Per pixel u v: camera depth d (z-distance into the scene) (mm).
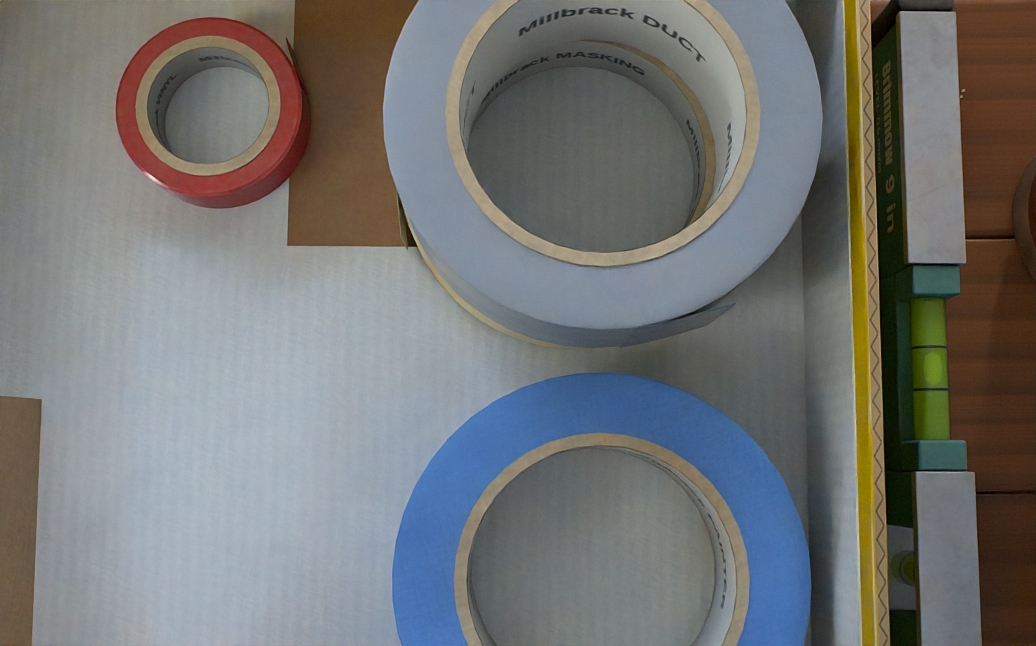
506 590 365
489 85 355
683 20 325
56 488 369
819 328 356
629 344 344
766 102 311
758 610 330
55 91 385
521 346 375
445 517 333
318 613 364
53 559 367
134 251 379
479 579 366
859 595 314
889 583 365
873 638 303
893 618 356
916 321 355
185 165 363
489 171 382
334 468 370
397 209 380
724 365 374
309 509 368
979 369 378
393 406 372
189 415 372
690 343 375
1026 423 375
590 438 336
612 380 338
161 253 379
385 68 386
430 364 374
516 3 315
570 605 365
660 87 374
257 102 385
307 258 378
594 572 366
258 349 375
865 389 311
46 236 379
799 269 378
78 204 381
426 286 377
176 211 380
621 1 331
